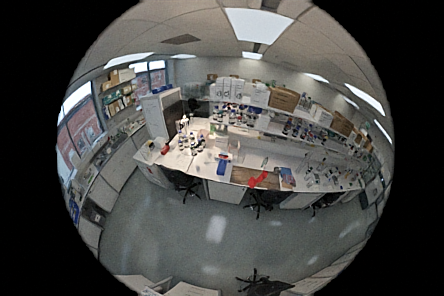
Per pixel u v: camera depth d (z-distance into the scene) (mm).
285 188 1231
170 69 3480
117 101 1469
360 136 731
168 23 384
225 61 3189
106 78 923
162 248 1038
